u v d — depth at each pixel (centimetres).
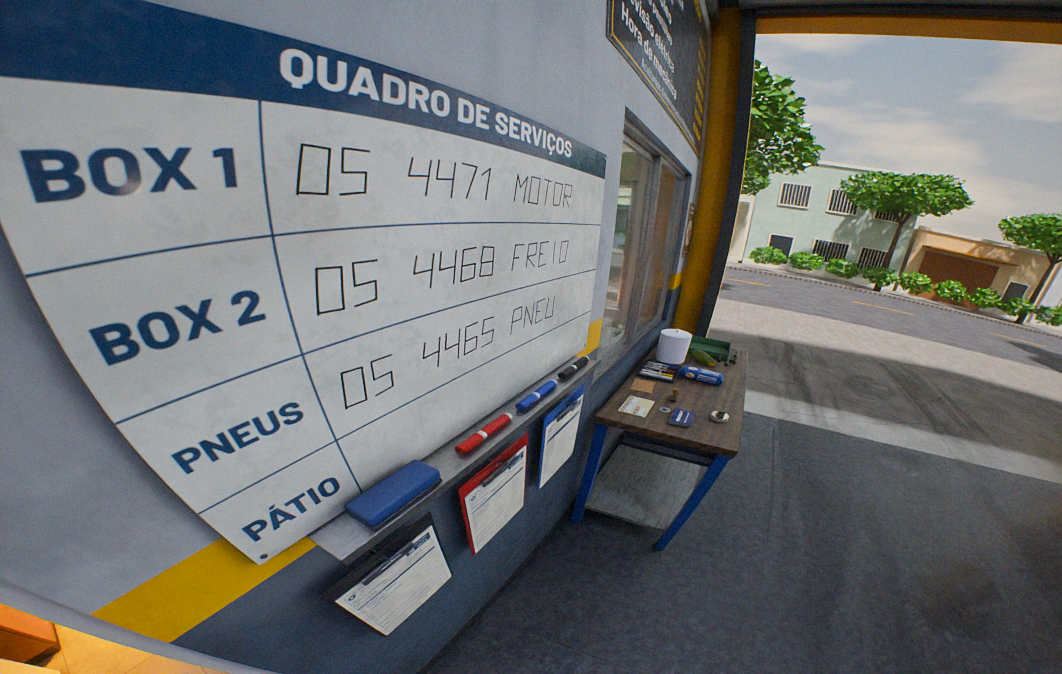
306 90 19.2
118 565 18.2
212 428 24.0
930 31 84.6
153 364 19.0
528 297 60.6
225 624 27.3
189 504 22.9
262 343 26.1
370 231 30.9
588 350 102.1
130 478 19.4
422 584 58.6
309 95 19.6
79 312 14.1
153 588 20.7
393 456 44.9
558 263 65.5
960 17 69.7
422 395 46.2
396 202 31.8
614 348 153.4
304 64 17.7
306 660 39.7
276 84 17.2
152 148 13.7
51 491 14.4
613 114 65.3
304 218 24.9
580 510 161.6
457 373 51.2
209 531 25.7
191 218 17.9
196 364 21.8
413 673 80.8
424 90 27.3
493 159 40.2
